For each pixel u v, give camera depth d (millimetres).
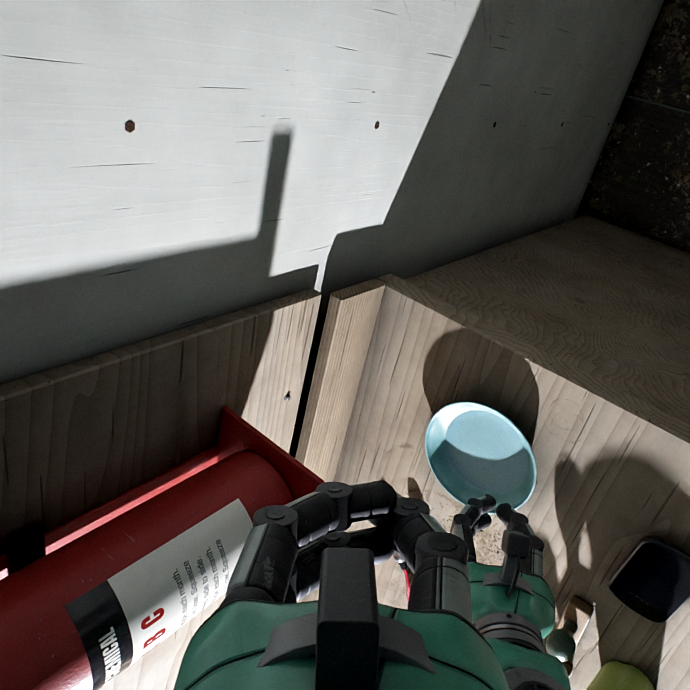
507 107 887
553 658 436
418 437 795
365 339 785
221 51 460
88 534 504
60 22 363
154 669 802
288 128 554
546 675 412
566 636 671
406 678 142
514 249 1064
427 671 147
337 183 651
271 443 607
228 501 555
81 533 556
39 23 354
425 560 222
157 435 582
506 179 1010
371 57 598
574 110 1108
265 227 593
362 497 255
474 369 711
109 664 451
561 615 731
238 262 586
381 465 853
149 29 408
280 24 492
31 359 456
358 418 855
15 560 493
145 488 599
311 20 515
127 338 521
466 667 154
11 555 489
